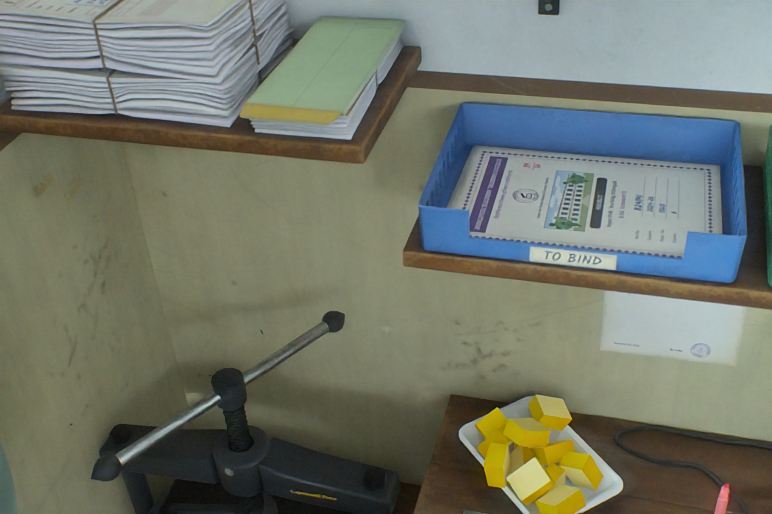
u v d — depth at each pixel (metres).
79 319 1.353
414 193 1.321
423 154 1.279
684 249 0.964
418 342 1.488
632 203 1.090
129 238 1.462
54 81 1.062
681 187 1.112
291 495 1.350
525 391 1.490
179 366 1.674
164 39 0.998
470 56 1.177
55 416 1.323
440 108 1.231
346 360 1.554
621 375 1.419
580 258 1.001
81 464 1.403
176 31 0.984
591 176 1.142
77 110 1.077
